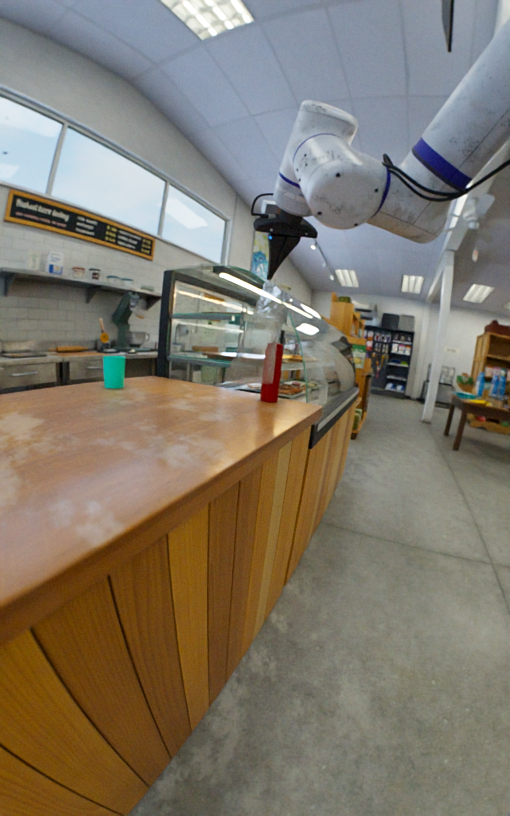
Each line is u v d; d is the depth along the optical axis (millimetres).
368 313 7958
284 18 1182
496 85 148
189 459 404
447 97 1605
